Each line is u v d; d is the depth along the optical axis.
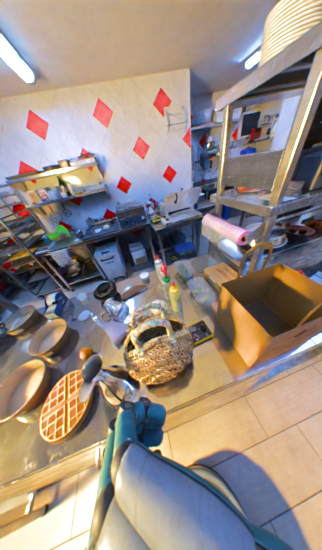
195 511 0.053
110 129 1.847
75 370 0.534
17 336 0.762
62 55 1.170
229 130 0.597
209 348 0.541
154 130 1.972
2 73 1.207
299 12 0.375
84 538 0.701
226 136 0.606
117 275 2.200
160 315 0.429
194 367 0.501
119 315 0.697
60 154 1.854
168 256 2.308
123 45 1.209
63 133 1.754
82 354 0.568
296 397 0.943
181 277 0.896
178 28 1.171
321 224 0.816
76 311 0.830
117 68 1.456
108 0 0.876
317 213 0.995
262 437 0.841
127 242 2.850
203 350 0.539
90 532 0.074
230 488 0.688
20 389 0.541
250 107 2.797
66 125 1.722
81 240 1.917
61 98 1.595
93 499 0.782
